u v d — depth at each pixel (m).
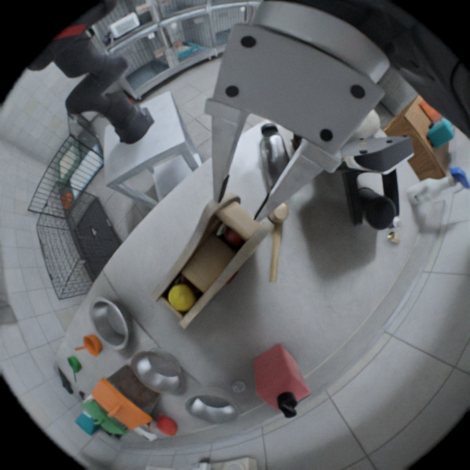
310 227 0.379
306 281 0.370
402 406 0.102
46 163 1.107
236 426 0.296
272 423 0.269
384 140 0.223
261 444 0.209
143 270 0.367
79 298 0.950
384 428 0.088
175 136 0.562
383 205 0.252
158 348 0.353
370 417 0.134
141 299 0.362
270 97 0.057
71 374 0.322
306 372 0.353
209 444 0.260
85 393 0.316
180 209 0.378
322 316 0.365
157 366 0.346
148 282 0.365
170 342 0.355
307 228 0.378
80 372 0.328
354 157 0.181
